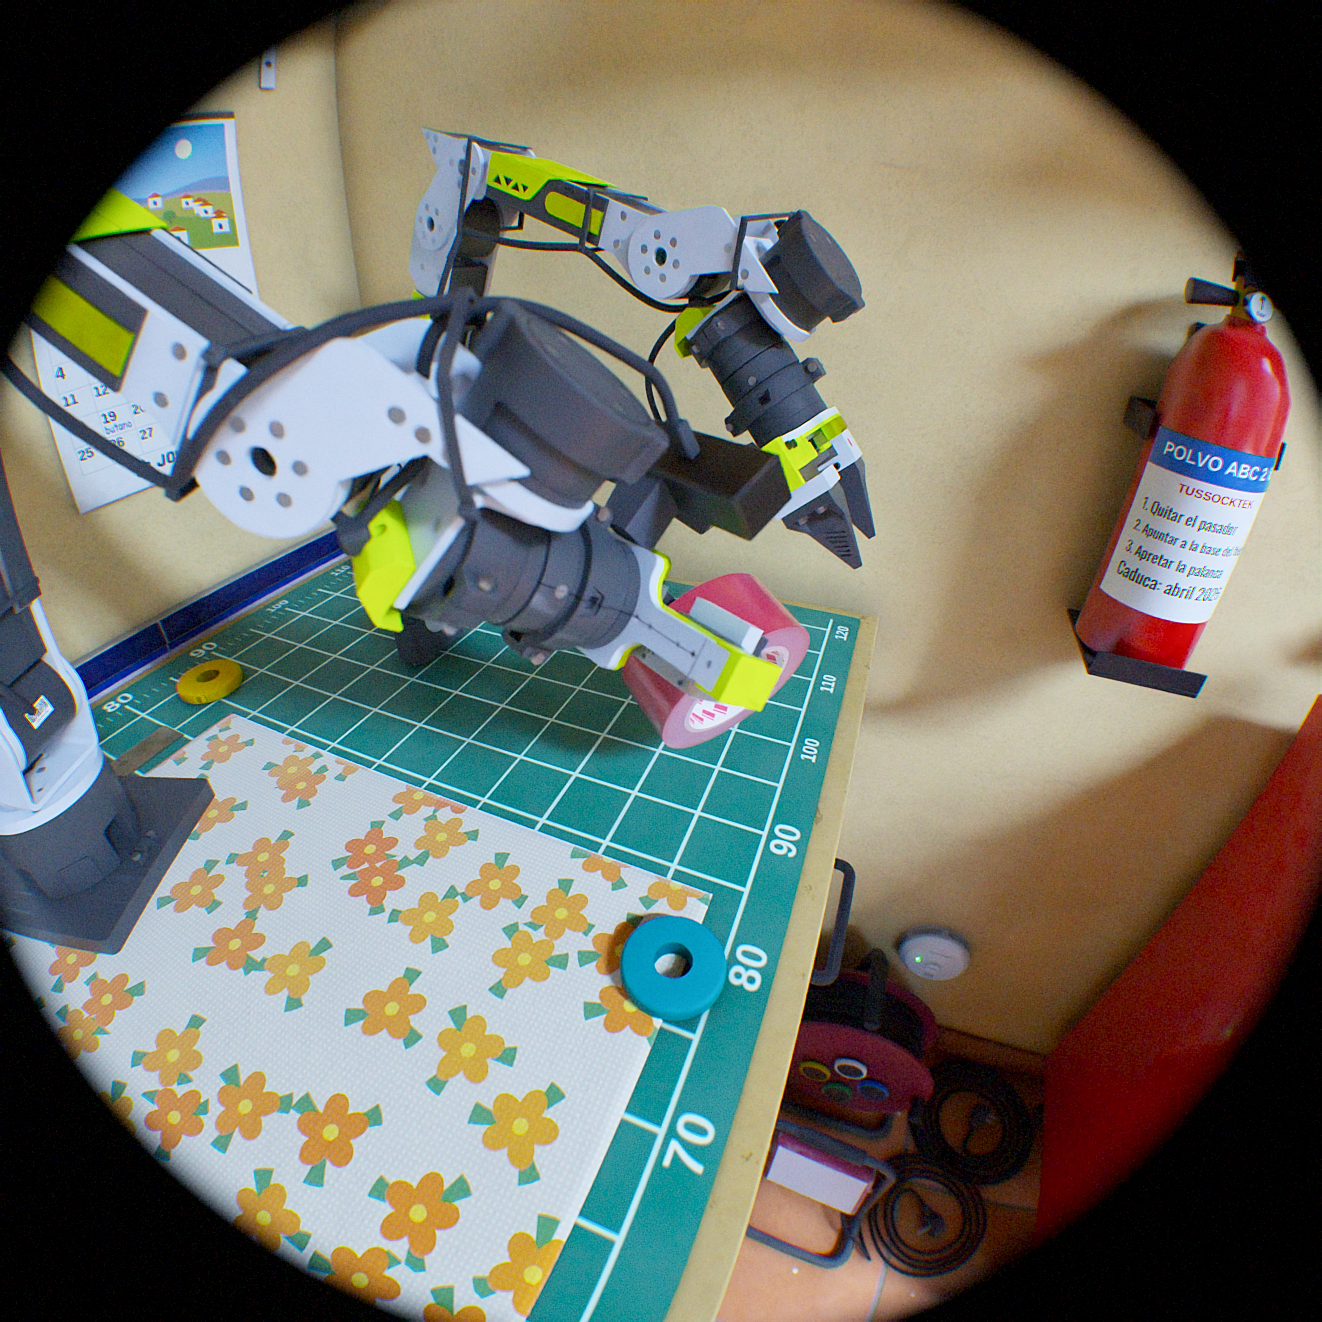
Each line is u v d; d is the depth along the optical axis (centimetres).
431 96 59.8
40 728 30.4
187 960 32.9
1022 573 63.3
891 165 49.6
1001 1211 84.0
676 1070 29.8
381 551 22.1
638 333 65.9
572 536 26.0
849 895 49.1
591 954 35.1
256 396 18.4
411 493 24.0
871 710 78.7
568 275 65.3
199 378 18.5
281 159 59.8
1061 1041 89.0
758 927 36.9
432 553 21.9
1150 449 46.8
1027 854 80.6
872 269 54.6
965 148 46.8
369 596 22.5
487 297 21.2
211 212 54.3
